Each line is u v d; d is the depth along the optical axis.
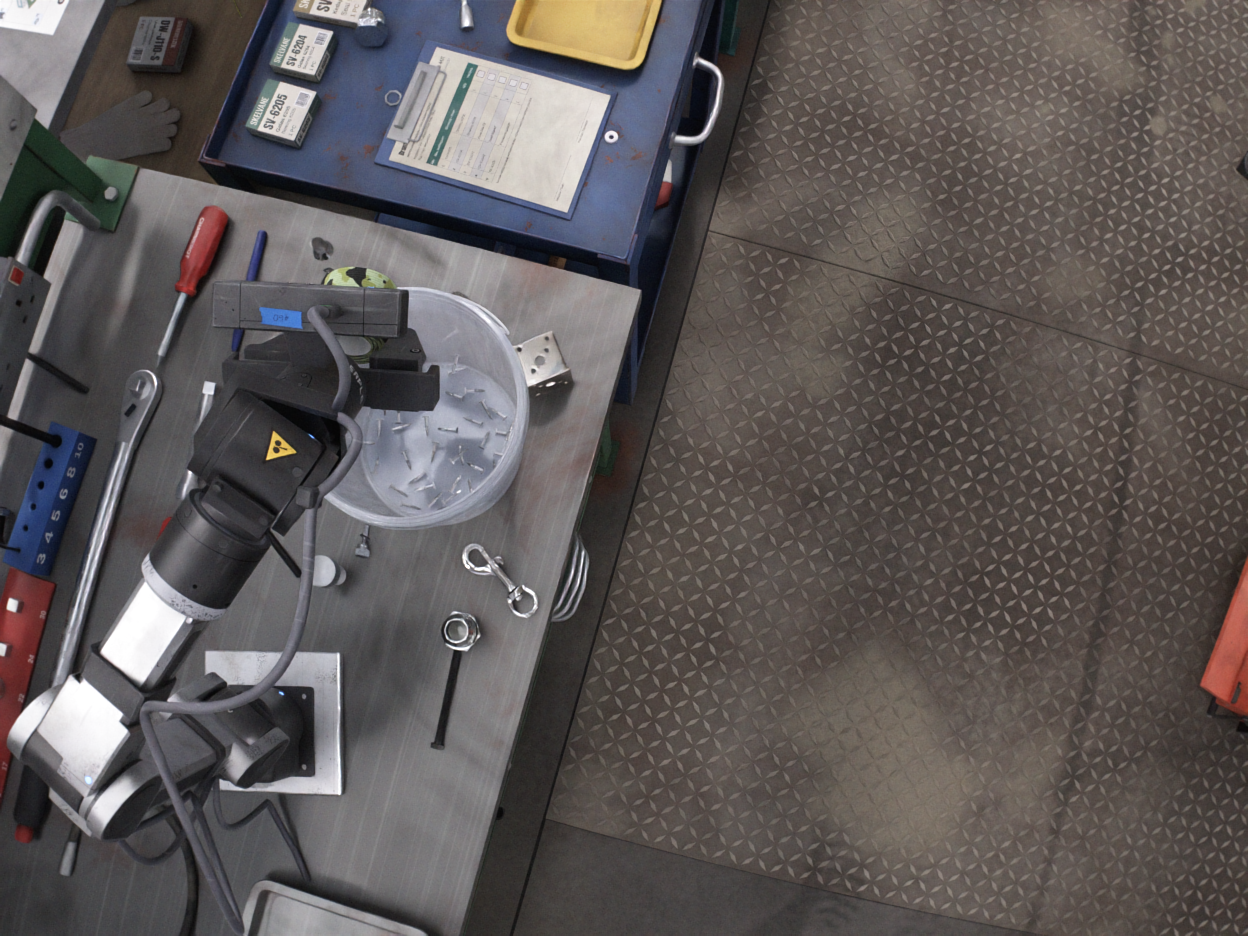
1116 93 2.161
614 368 1.188
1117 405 2.056
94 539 1.139
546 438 1.176
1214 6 2.202
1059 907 1.904
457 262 1.208
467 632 1.109
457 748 1.125
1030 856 1.921
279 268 1.209
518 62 1.295
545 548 1.158
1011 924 1.900
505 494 1.167
